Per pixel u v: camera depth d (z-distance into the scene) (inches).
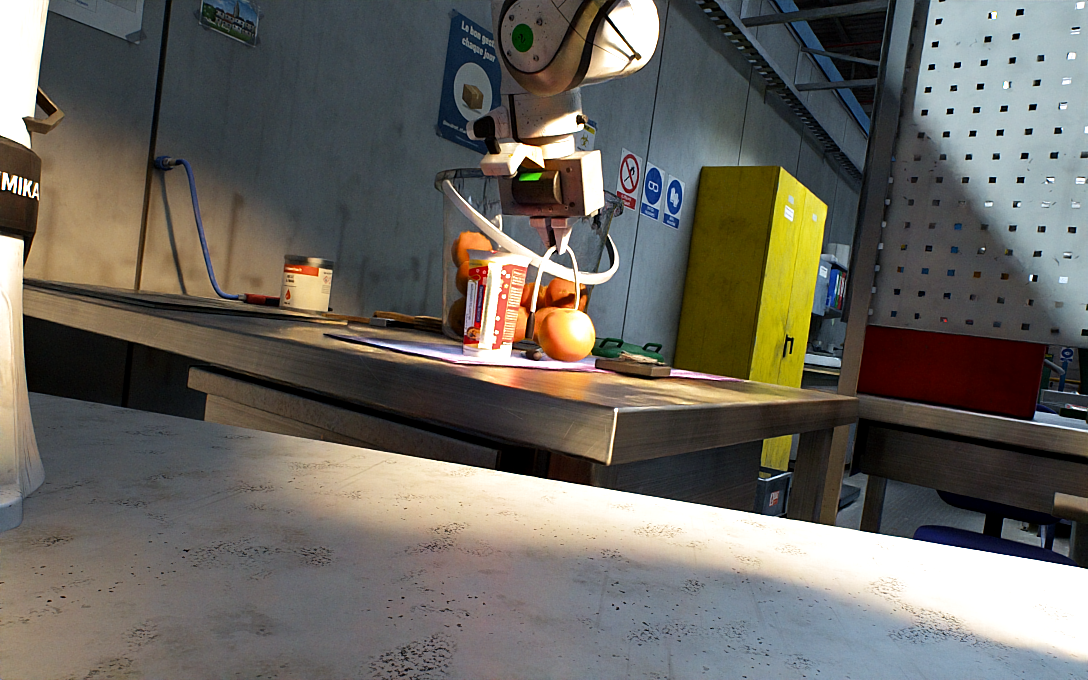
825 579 12.65
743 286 152.66
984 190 44.75
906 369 49.35
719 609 10.53
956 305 45.42
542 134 30.22
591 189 31.55
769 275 152.62
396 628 8.50
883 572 13.56
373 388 23.50
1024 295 43.36
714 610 10.46
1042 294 42.85
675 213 151.73
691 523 15.36
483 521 13.43
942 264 45.95
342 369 24.41
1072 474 46.77
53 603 7.95
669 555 12.86
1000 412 46.14
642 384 28.59
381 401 23.26
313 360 25.31
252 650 7.52
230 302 51.79
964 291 45.19
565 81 25.34
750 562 13.08
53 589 8.28
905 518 183.02
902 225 47.38
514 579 10.64
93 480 12.63
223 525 11.24
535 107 29.80
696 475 30.95
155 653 7.20
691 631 9.59
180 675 6.86
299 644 7.79
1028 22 43.73
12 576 8.48
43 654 6.91
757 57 167.31
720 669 8.56
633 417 19.17
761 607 10.84
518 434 20.07
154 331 31.75
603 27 24.75
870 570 13.58
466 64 95.75
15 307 10.79
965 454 50.28
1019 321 43.46
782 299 161.99
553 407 19.43
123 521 10.80
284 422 28.06
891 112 46.84
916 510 195.71
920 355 48.88
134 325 32.82
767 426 28.71
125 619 7.81
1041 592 13.64
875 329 50.58
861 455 54.19
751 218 152.16
